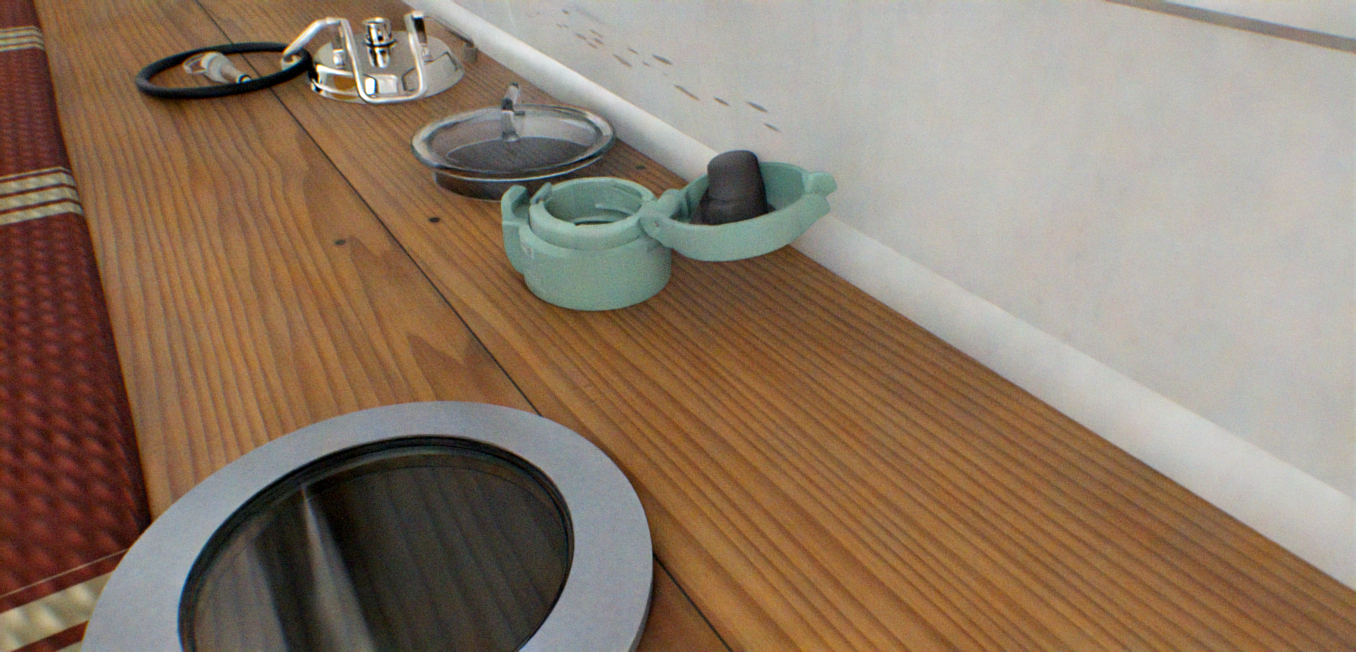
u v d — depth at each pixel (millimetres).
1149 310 270
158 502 268
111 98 565
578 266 344
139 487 268
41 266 375
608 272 346
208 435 293
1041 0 269
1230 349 253
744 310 356
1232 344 252
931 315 340
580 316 353
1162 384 274
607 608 219
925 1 305
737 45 401
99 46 658
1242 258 243
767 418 299
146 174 468
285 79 576
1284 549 252
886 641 225
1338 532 240
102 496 262
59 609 229
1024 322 310
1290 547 251
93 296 357
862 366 324
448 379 318
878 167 348
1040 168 286
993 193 305
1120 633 228
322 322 350
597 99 525
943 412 302
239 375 321
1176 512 263
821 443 288
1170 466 274
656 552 249
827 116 364
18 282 364
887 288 356
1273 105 225
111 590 225
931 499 267
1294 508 247
